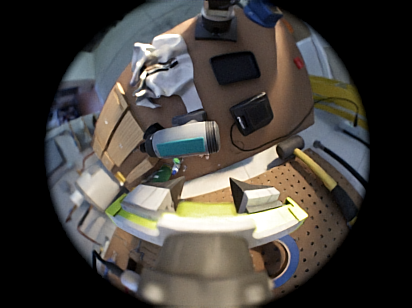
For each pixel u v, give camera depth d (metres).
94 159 0.662
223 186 0.330
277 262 0.054
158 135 0.136
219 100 0.269
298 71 0.158
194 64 0.206
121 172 0.482
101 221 0.426
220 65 0.205
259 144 0.345
